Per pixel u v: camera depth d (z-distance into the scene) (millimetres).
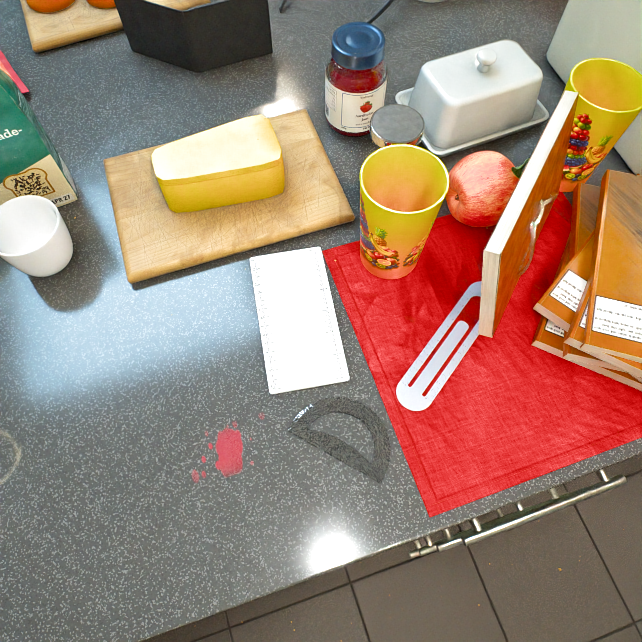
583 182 619
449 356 539
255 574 453
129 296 571
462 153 656
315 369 530
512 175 547
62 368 535
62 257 561
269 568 455
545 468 490
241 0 655
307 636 1220
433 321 556
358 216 615
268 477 489
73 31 736
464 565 1284
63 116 686
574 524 1323
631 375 497
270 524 471
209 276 581
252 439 504
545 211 579
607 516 1330
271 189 596
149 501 480
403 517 473
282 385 522
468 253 592
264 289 569
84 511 476
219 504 478
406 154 502
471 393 522
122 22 700
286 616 1238
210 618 1236
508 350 541
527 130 673
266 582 451
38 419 513
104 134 672
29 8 758
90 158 655
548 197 533
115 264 588
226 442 502
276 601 1252
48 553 461
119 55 736
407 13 773
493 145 662
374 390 524
